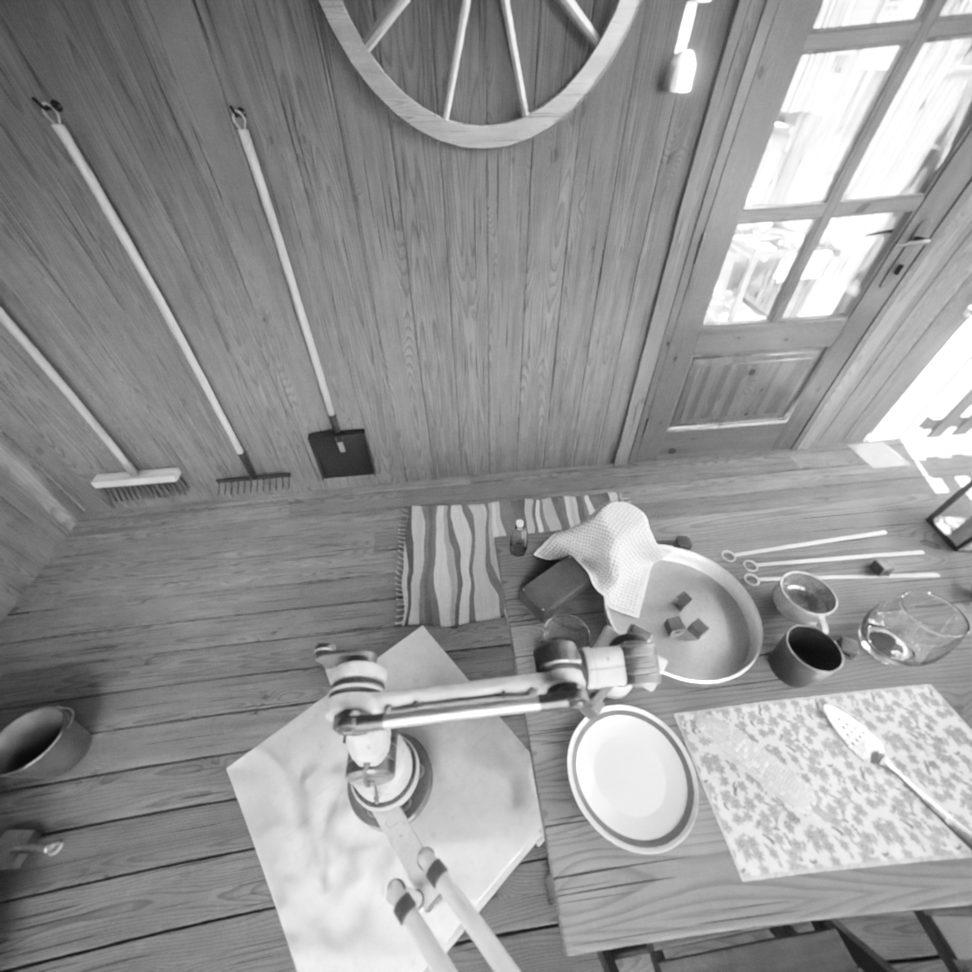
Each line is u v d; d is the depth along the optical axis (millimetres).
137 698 1529
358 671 538
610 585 912
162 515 2123
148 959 1113
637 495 2185
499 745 920
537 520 2069
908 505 1125
